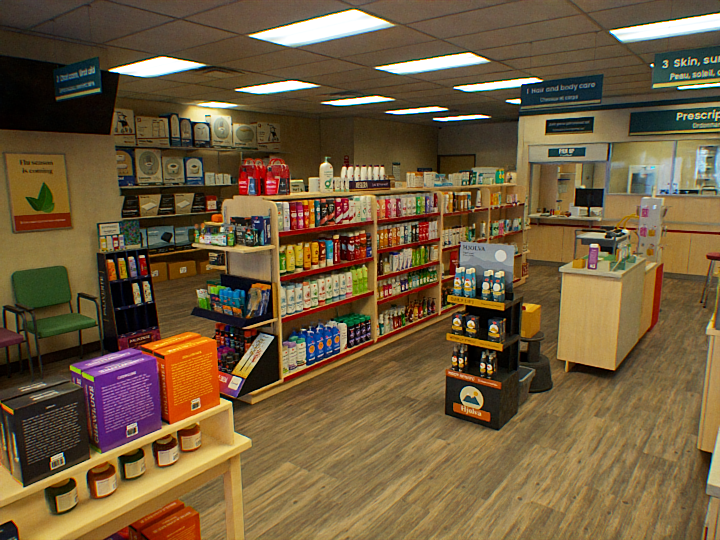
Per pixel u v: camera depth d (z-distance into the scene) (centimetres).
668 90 780.2
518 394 381.0
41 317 473.8
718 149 1153.6
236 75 625.4
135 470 163.2
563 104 471.0
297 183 727.1
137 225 527.8
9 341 404.0
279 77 646.6
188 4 368.6
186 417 170.2
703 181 1178.9
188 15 394.1
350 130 1102.8
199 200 887.8
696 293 739.0
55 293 470.1
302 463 313.4
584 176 1257.9
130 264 516.1
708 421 301.7
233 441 184.7
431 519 261.9
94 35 448.1
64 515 147.1
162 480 163.6
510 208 788.1
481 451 325.3
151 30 434.1
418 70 610.2
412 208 539.2
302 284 431.8
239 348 413.8
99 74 368.9
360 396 406.8
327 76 646.0
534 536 249.2
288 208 399.8
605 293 424.5
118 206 518.7
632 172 1210.0
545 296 728.1
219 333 426.8
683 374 445.7
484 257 355.6
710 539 134.2
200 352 171.7
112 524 154.0
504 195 784.1
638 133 824.6
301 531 253.9
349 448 330.1
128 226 520.5
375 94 798.0
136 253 519.0
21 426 131.1
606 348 430.3
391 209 511.2
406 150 1259.1
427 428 355.1
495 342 345.3
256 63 567.1
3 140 436.0
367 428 355.8
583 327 439.2
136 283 521.1
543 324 594.8
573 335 445.2
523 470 304.3
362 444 334.8
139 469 164.1
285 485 291.4
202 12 384.9
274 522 260.6
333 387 424.3
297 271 416.2
